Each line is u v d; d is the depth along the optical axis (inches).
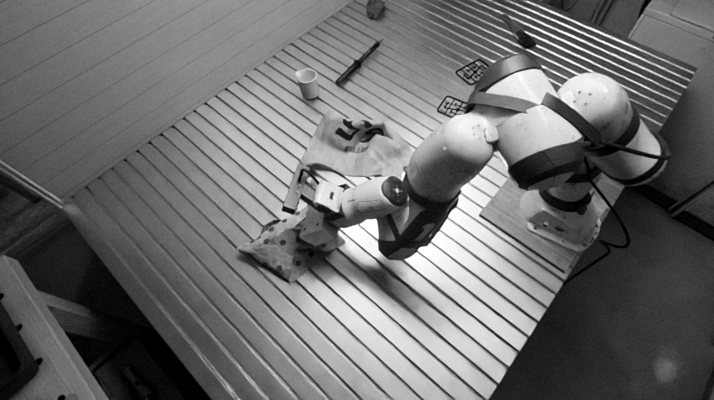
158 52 43.31
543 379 63.05
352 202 31.81
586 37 57.22
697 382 62.01
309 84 49.39
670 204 76.53
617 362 63.99
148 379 55.91
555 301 69.57
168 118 49.44
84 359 66.66
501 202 42.50
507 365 34.43
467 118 22.35
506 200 42.61
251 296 38.36
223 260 40.94
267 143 48.41
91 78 39.39
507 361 34.59
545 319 67.99
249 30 51.16
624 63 54.11
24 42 33.32
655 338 65.74
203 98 51.87
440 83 53.01
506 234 41.03
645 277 71.32
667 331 66.26
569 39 57.07
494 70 21.97
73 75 37.92
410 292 38.11
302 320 37.01
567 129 20.40
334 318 37.48
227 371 34.83
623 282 70.97
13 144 37.29
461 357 34.89
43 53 34.89
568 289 70.63
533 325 36.13
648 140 26.84
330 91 52.82
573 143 20.16
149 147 48.66
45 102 37.36
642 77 52.77
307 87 49.77
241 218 42.97
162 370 56.71
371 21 60.57
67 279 74.41
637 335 66.09
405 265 39.58
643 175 27.53
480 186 44.23
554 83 52.73
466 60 55.27
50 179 42.14
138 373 56.36
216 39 48.11
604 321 67.49
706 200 68.90
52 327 36.05
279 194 44.45
